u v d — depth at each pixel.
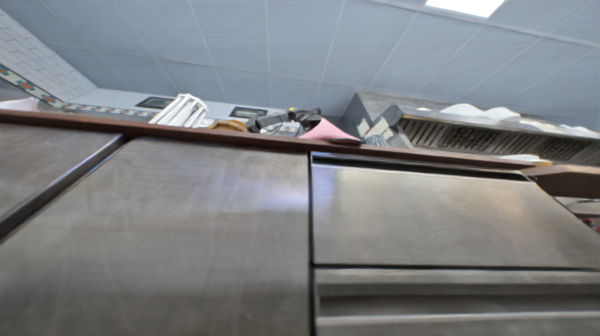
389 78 1.552
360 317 0.173
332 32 1.213
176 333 0.148
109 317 0.150
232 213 0.235
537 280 0.227
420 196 0.308
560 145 1.187
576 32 1.163
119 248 0.188
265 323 0.161
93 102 1.585
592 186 0.499
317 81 1.608
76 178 0.262
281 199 0.262
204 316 0.158
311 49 1.330
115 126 0.300
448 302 0.208
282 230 0.228
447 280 0.211
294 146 0.348
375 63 1.420
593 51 1.275
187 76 1.604
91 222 0.203
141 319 0.152
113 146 0.306
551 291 0.246
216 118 1.678
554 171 0.418
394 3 1.048
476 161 0.386
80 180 0.262
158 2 1.084
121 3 1.095
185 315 0.157
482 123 0.966
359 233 0.239
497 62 1.378
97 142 0.295
